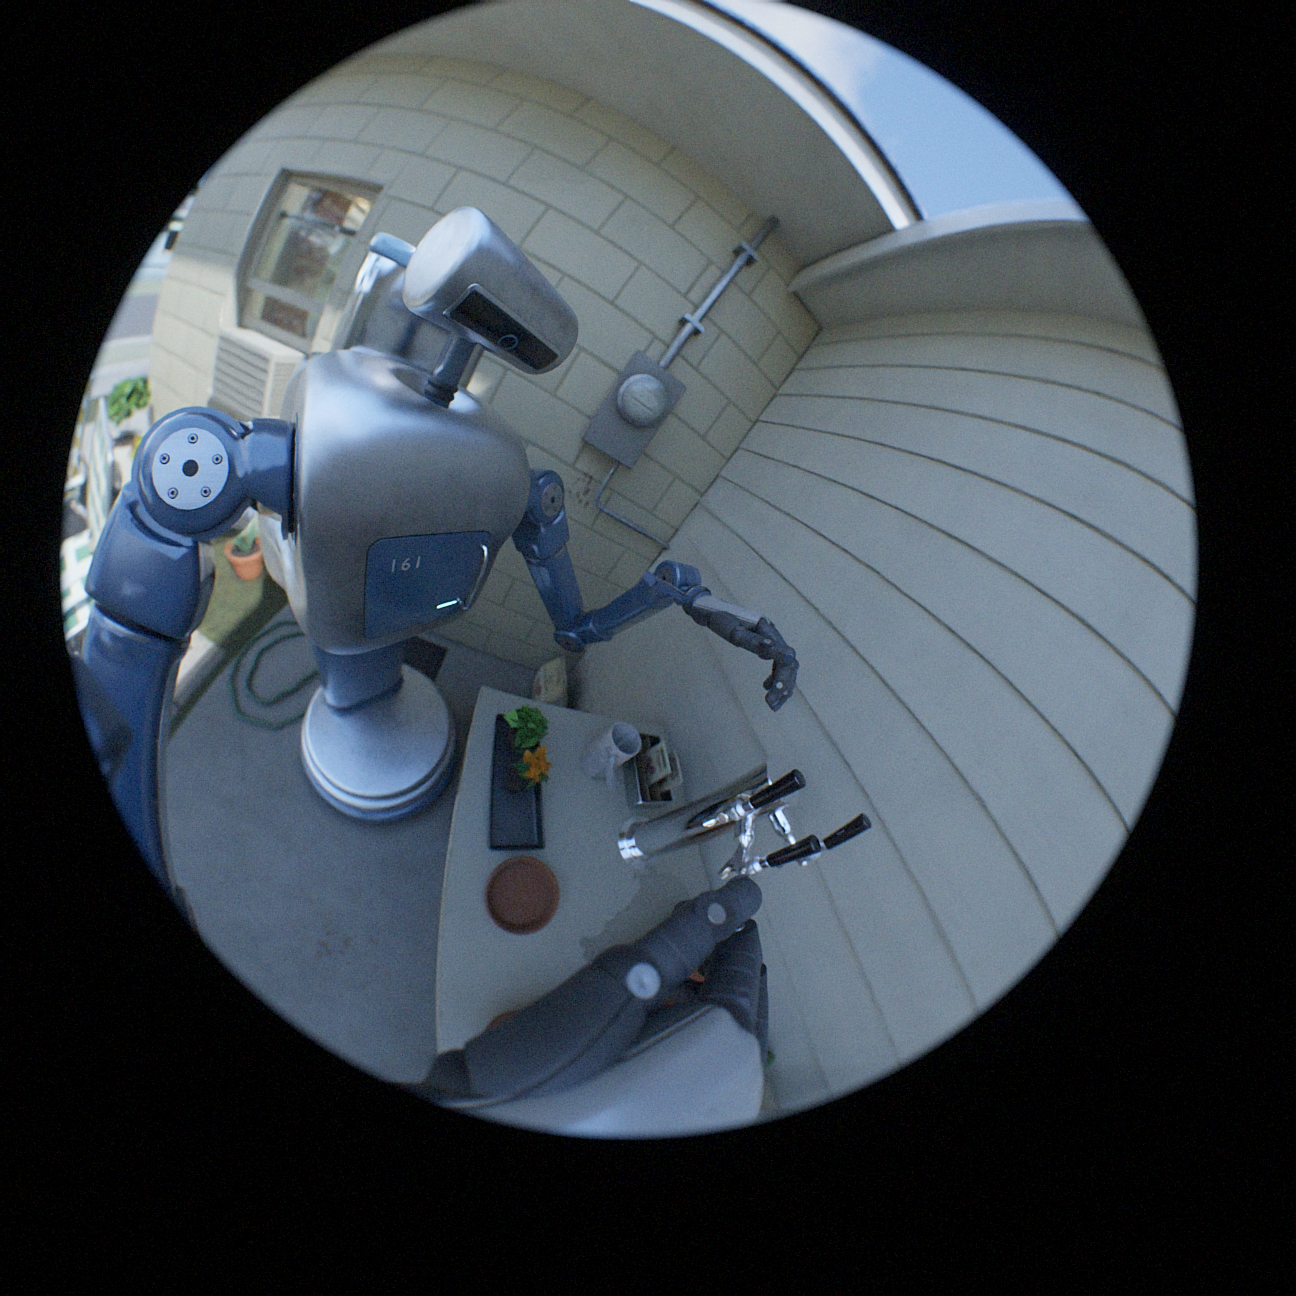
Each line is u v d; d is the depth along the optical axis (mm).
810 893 253
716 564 925
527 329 231
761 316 816
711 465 1120
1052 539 162
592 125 337
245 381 412
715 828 309
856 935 148
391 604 284
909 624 364
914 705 300
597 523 1167
